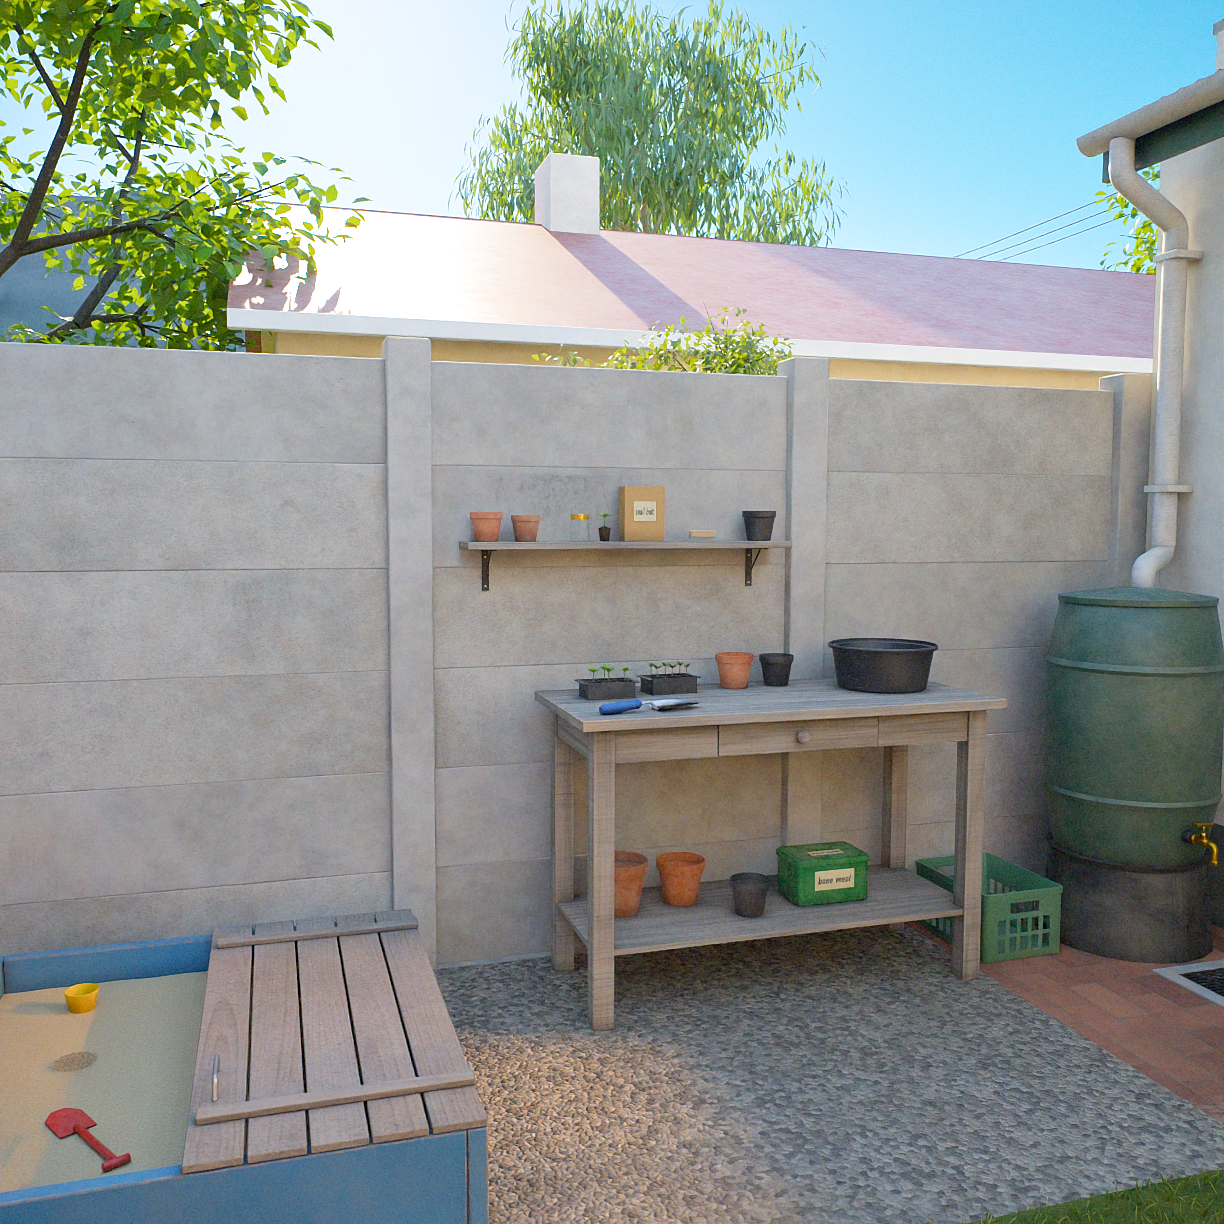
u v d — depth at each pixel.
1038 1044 2.962
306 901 3.351
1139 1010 3.168
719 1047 2.942
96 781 3.154
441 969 3.450
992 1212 2.241
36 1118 2.300
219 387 3.172
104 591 3.124
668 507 3.596
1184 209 3.912
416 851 3.393
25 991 2.926
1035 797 4.097
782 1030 3.041
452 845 3.471
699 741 3.065
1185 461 3.931
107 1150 2.157
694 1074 2.798
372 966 2.824
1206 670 3.451
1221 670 3.488
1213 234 3.795
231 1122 2.091
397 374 3.270
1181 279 3.836
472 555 3.421
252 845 3.293
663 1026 3.063
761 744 3.119
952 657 3.949
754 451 3.669
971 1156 2.439
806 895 3.371
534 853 3.552
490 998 3.241
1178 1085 2.747
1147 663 3.445
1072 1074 2.802
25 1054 2.580
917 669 3.399
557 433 3.470
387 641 3.365
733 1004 3.204
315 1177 2.020
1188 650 3.444
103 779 3.160
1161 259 3.870
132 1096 2.395
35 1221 1.885
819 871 3.377
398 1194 2.067
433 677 3.371
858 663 3.410
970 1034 3.019
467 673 3.444
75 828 3.147
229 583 3.220
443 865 3.468
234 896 3.289
